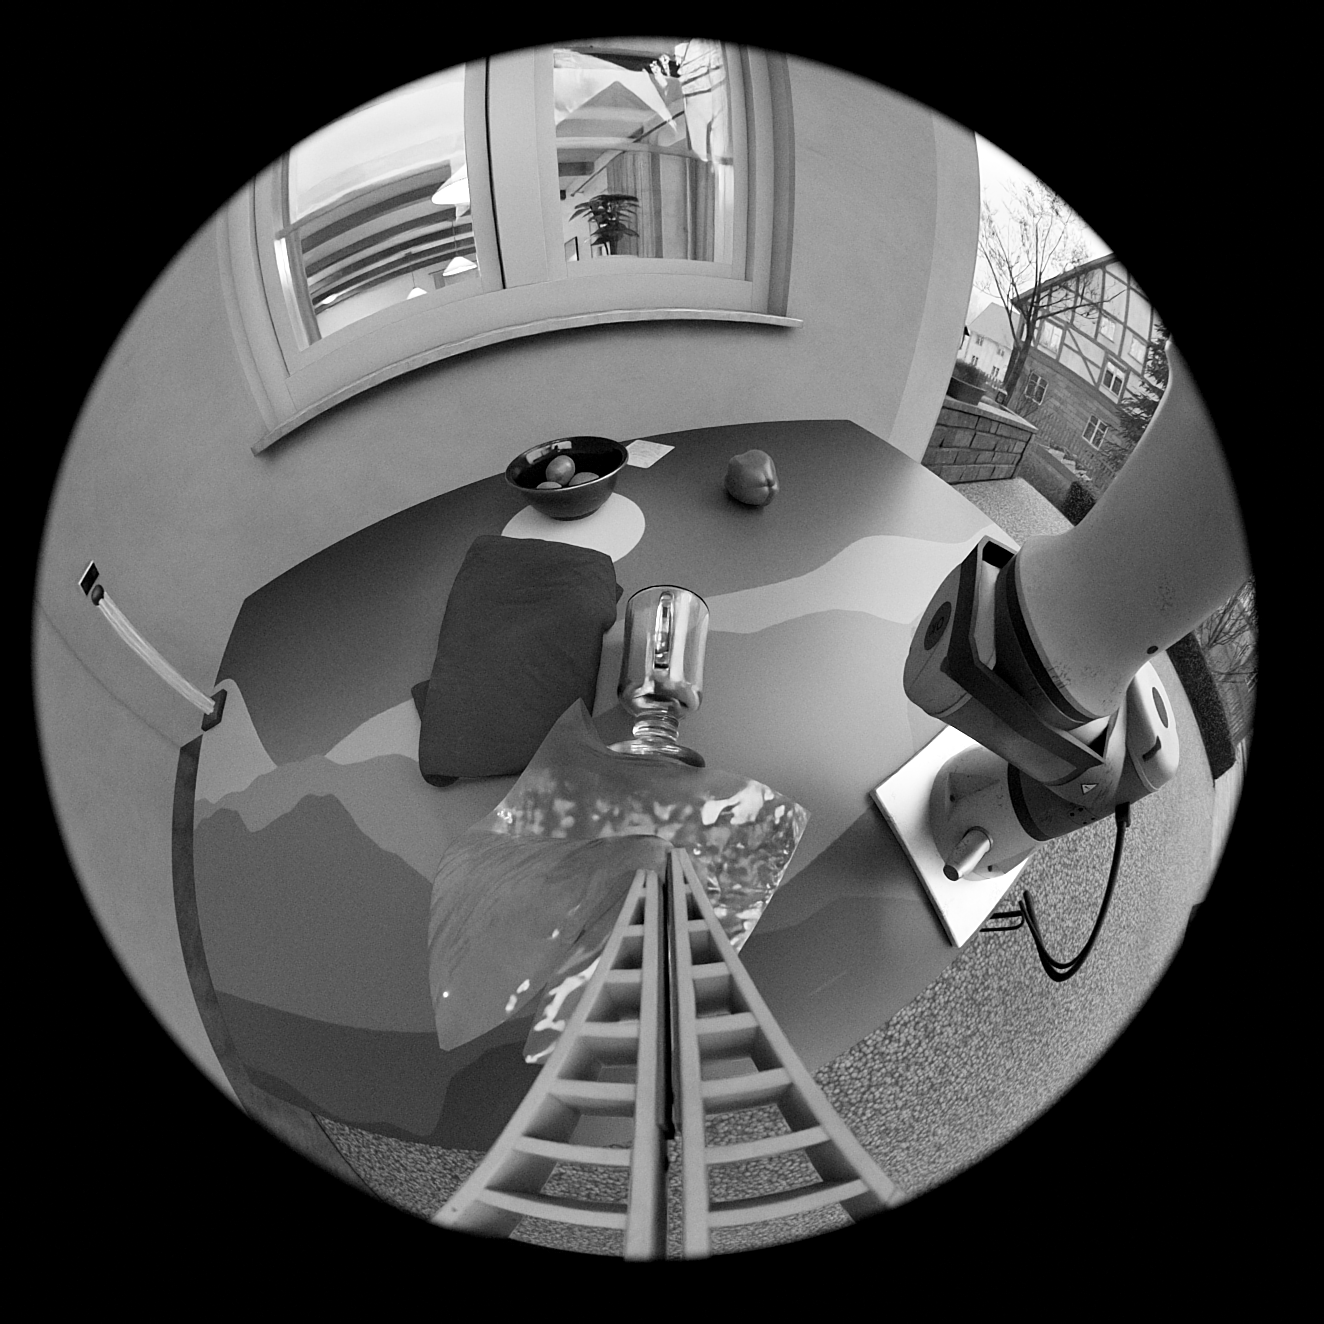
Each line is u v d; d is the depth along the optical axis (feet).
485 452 2.016
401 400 1.502
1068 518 7.043
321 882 0.684
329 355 1.152
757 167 0.864
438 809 0.863
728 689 1.067
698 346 1.930
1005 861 0.544
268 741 0.946
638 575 1.357
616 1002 0.166
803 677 1.080
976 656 0.364
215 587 1.470
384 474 1.786
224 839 0.668
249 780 0.838
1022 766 0.406
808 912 0.690
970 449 6.053
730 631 1.192
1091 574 0.197
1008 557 0.427
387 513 1.988
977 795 0.630
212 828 0.675
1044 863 2.063
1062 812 0.366
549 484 1.508
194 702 0.857
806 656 1.125
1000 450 6.480
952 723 0.477
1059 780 0.343
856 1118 0.914
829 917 0.674
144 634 1.071
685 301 1.791
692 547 1.446
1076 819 0.331
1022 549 0.325
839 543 1.467
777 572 1.354
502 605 1.254
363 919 0.645
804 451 2.043
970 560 0.441
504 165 0.633
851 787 0.869
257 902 0.572
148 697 1.326
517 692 1.014
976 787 0.648
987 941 1.798
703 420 2.430
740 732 0.986
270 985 0.391
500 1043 0.492
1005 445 6.400
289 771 0.886
